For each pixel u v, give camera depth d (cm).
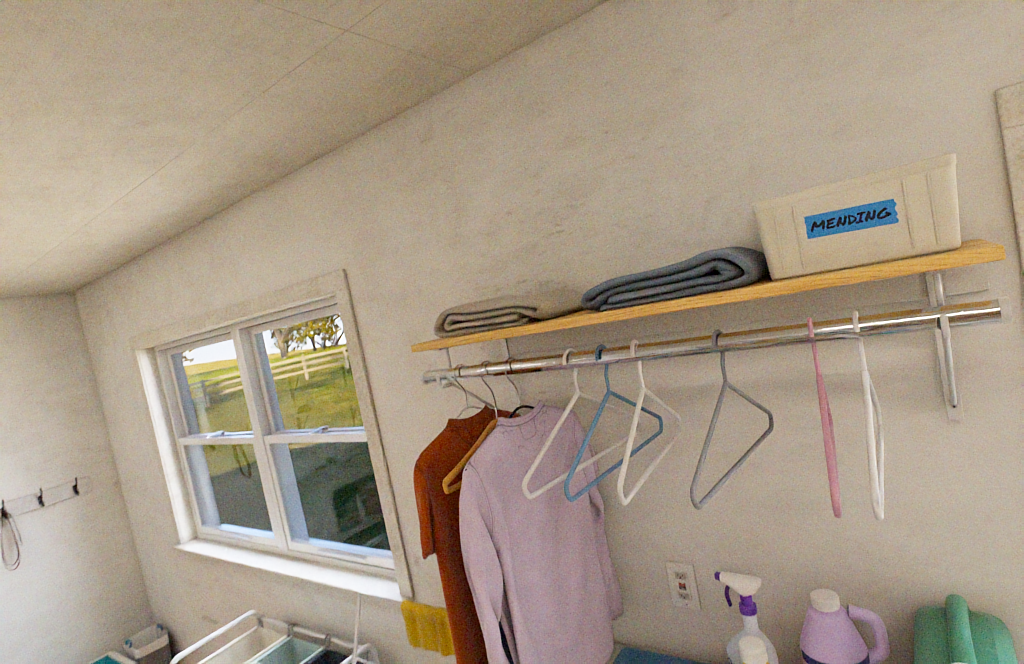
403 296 176.2
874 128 99.3
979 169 92.0
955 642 87.0
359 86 140.5
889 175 79.0
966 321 73.6
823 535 115.0
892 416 104.6
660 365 129.8
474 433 128.9
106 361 333.7
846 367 107.8
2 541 306.6
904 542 106.8
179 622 332.1
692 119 117.0
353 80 136.5
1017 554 97.1
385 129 169.2
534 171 141.2
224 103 134.7
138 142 146.8
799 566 118.8
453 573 117.9
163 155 159.0
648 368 131.7
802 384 112.8
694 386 125.9
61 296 341.5
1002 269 92.3
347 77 134.3
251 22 104.1
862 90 99.4
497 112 144.9
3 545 306.8
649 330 127.7
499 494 115.0
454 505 122.1
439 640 168.3
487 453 109.6
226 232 231.6
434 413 176.5
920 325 76.5
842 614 102.3
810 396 112.3
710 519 128.7
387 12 110.1
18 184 158.5
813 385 111.6
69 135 134.8
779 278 90.3
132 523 352.0
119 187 177.8
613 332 133.1
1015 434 94.7
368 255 182.7
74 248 242.0
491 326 124.1
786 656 123.5
